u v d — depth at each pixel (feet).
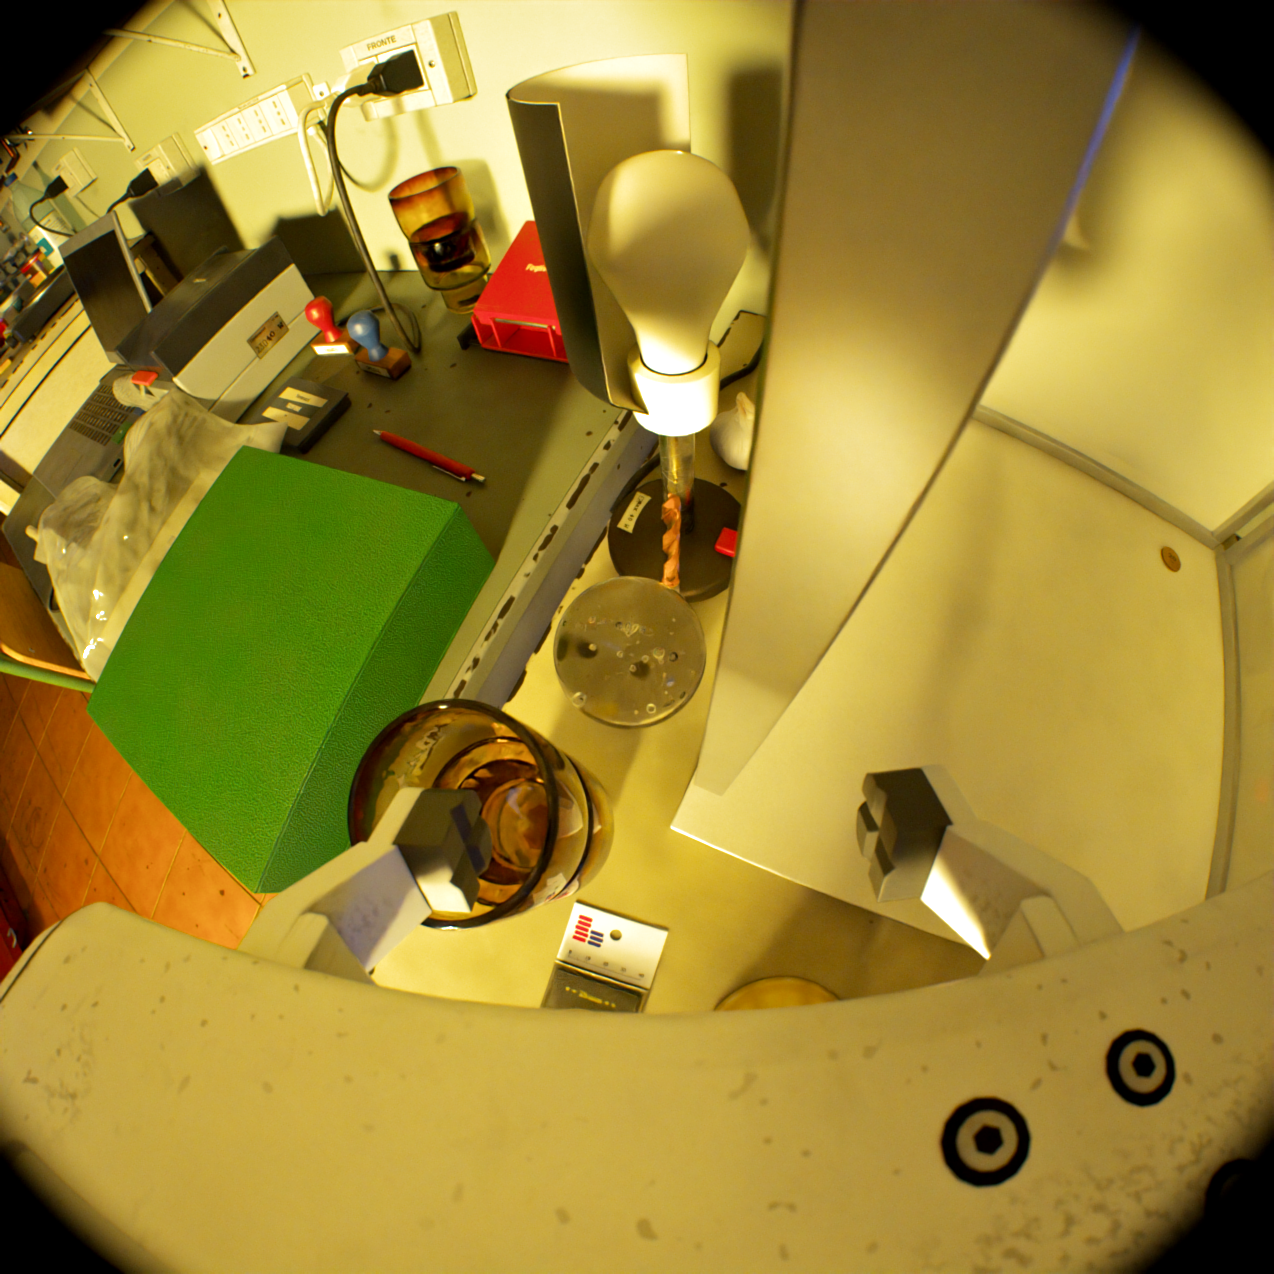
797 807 0.850
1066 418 0.974
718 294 0.517
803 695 0.919
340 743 0.836
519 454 1.263
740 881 0.867
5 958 2.393
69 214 1.734
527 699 1.027
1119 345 0.739
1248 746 0.685
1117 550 0.959
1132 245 0.552
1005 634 0.919
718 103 0.857
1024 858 0.197
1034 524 1.003
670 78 0.397
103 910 0.171
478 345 1.438
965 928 0.226
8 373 1.499
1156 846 0.717
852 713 0.898
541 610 1.428
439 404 1.373
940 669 0.909
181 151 1.237
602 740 0.984
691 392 0.661
